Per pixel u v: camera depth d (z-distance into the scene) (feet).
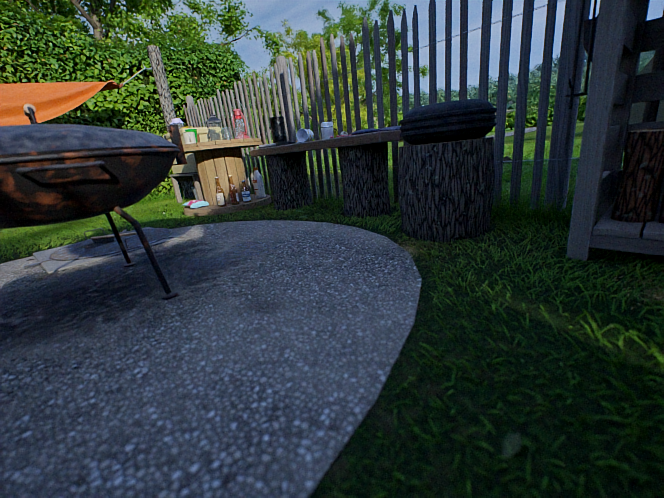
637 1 3.161
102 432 1.602
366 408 1.571
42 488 1.345
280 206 7.387
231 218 7.113
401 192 4.314
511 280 2.758
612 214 3.034
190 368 2.027
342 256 3.797
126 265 4.325
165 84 10.818
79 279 4.018
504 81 4.542
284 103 8.257
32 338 2.640
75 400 1.852
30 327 2.841
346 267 3.436
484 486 1.180
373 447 1.379
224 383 1.857
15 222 2.524
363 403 1.603
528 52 4.250
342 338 2.168
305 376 1.841
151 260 3.053
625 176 2.853
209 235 5.641
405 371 1.812
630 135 2.770
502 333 2.015
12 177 2.163
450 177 3.671
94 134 2.470
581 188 2.842
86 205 2.673
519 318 2.196
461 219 3.854
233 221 6.743
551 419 1.418
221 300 2.964
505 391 1.597
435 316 2.198
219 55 13.498
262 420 1.567
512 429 1.391
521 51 4.301
